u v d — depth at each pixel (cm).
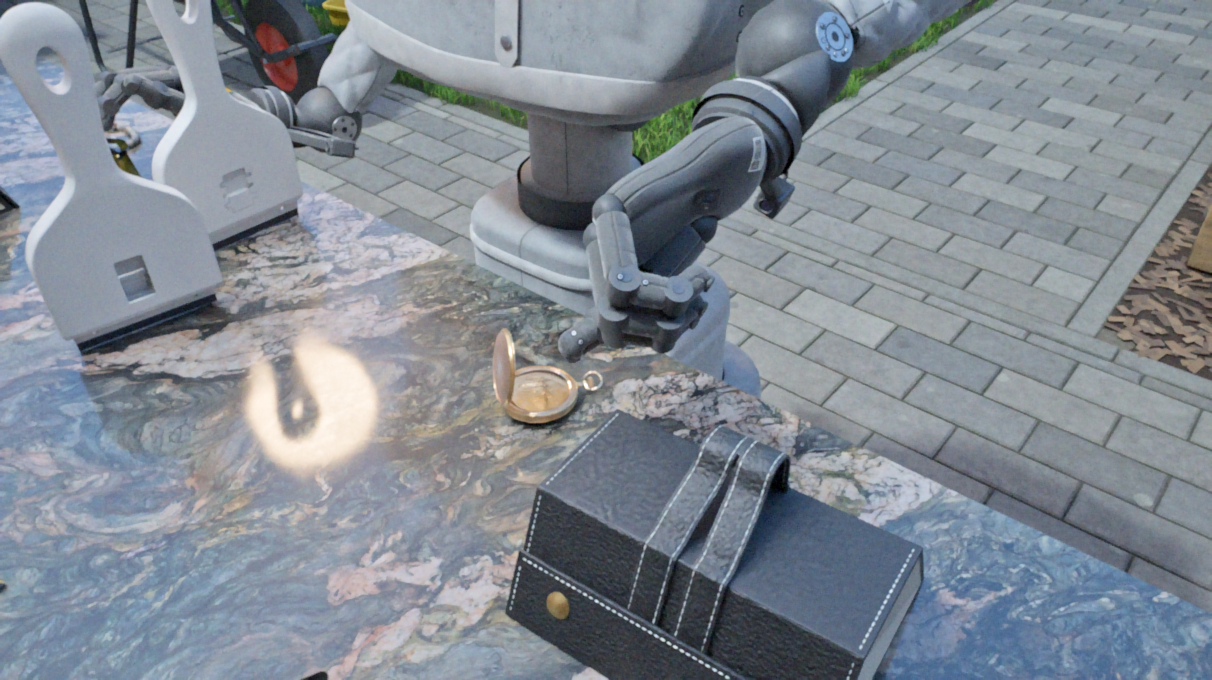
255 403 60.1
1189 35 326.4
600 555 43.4
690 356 92.5
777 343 184.7
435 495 53.4
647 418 58.5
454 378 61.9
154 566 49.4
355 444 56.9
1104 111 274.2
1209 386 172.2
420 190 238.6
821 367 178.0
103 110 80.8
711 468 42.5
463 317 67.6
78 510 52.7
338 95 97.3
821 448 56.1
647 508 43.7
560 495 44.4
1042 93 285.7
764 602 39.3
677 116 267.6
